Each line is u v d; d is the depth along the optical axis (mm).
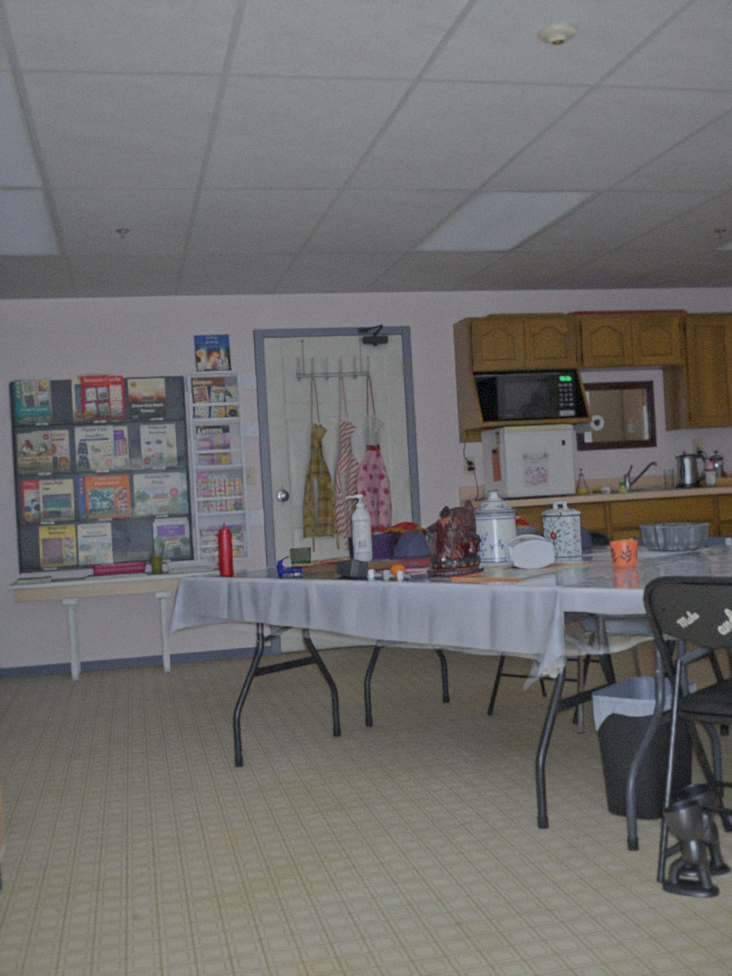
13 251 5326
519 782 3668
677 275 7017
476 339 6841
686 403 7179
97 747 4537
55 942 2532
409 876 2844
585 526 6673
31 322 6556
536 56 3212
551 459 6728
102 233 5061
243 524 6798
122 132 3677
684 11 2939
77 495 6588
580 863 2865
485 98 3549
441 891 2726
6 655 6496
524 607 3070
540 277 6832
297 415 6899
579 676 4312
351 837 3191
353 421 6982
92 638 6609
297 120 3662
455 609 3239
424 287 6961
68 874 2998
